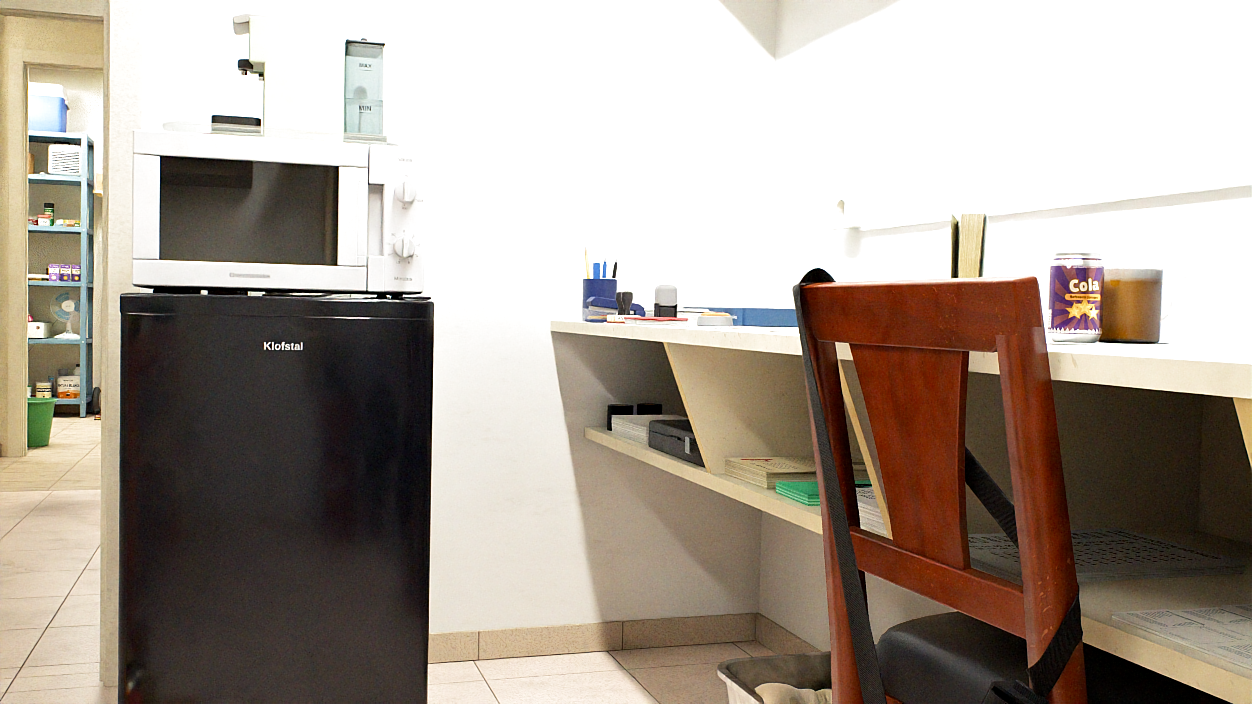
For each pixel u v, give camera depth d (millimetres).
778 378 2064
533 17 2720
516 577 2766
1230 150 1545
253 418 1880
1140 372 920
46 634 2866
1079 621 1024
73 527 4210
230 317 1863
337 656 1939
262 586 1896
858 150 2502
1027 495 1019
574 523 2805
